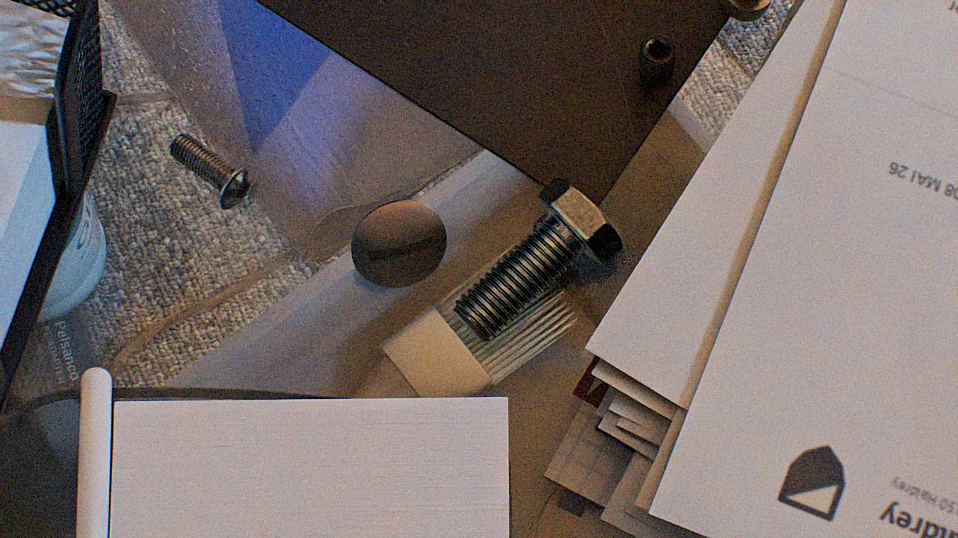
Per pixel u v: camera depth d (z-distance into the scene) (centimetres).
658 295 47.9
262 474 40.3
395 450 40.5
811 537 46.4
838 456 46.9
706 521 46.5
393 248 50.0
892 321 47.7
